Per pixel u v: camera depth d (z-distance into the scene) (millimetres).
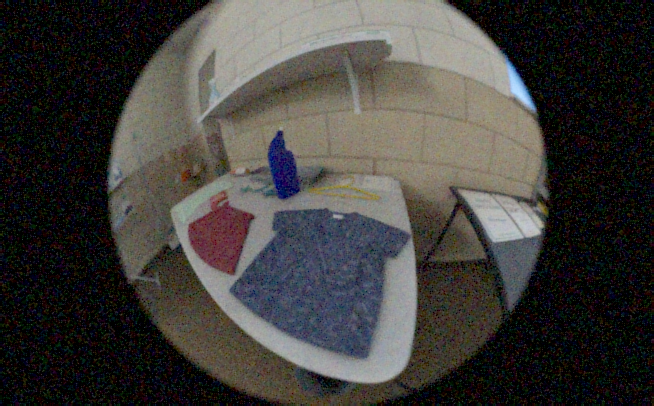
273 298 151
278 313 130
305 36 319
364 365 57
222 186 615
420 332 333
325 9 207
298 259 223
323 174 605
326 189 474
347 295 156
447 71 225
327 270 200
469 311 263
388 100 392
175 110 769
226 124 722
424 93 321
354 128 494
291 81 433
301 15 241
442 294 494
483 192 314
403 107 383
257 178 637
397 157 487
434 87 290
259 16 236
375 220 293
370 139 493
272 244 253
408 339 76
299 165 677
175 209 414
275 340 92
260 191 495
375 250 223
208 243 247
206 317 373
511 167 213
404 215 307
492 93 145
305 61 275
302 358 71
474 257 518
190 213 379
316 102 486
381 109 420
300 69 329
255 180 636
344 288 167
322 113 505
